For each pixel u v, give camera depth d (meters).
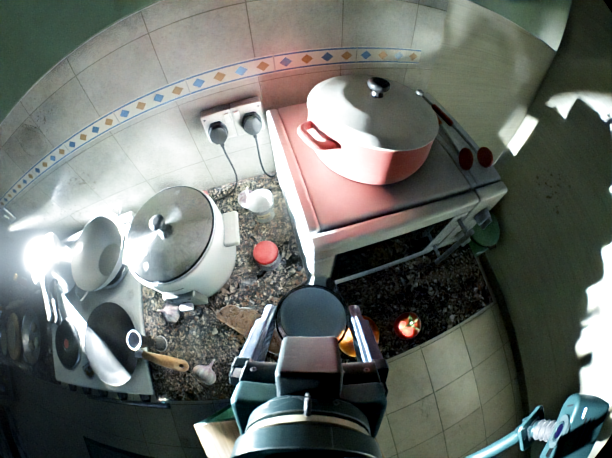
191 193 0.509
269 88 0.506
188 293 0.468
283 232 0.654
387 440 0.927
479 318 1.232
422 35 0.422
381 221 0.353
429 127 0.315
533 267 0.920
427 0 0.328
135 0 0.085
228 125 0.534
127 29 0.263
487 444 0.724
